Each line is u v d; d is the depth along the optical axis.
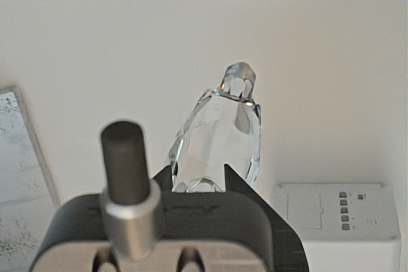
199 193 0.213
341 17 0.684
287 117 0.714
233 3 0.685
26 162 0.730
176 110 0.718
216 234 0.193
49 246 0.193
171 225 0.198
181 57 0.703
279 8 0.684
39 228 0.750
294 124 0.716
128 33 0.699
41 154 0.735
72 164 0.740
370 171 0.725
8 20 0.701
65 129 0.730
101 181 0.744
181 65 0.705
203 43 0.698
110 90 0.716
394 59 0.692
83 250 0.193
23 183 0.737
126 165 0.178
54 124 0.729
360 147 0.719
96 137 0.730
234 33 0.693
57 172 0.743
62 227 0.200
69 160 0.739
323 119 0.713
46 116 0.727
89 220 0.201
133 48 0.703
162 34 0.697
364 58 0.693
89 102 0.720
